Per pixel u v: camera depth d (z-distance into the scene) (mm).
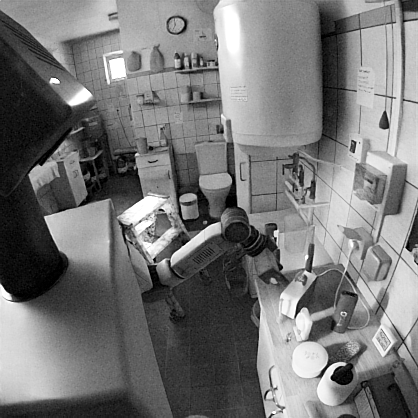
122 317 177
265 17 652
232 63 790
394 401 369
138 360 177
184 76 2750
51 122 97
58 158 3359
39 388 114
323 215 1124
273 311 810
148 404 143
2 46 74
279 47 693
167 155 2866
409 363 509
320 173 1105
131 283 321
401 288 586
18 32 124
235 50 756
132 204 3603
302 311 686
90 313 172
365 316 716
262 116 817
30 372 123
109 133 4752
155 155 2857
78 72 4127
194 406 1193
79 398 113
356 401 465
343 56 722
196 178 3360
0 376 116
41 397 109
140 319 290
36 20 2147
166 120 2986
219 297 1946
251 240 627
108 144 4798
